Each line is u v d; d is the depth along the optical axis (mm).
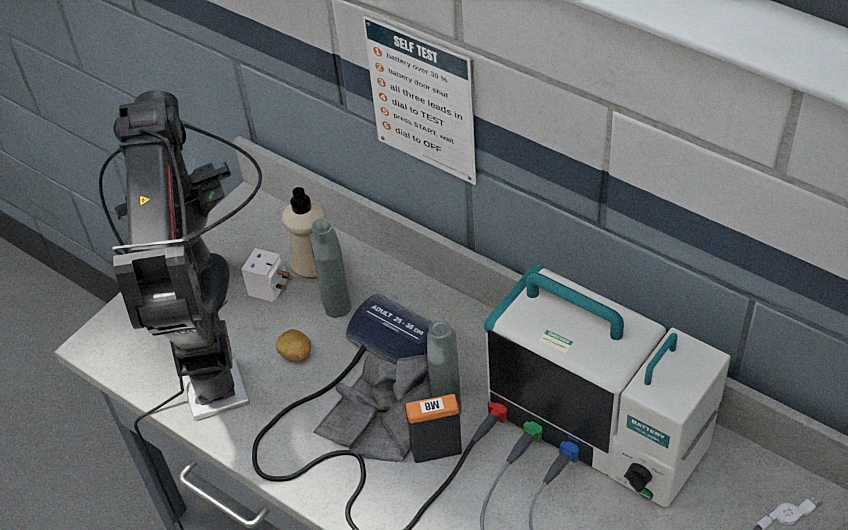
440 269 1953
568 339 1612
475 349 1886
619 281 1734
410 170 1871
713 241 1556
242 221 2095
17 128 2711
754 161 1424
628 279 1718
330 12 1732
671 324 1727
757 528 1647
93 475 2781
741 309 1612
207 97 2099
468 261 1887
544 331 1623
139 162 1547
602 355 1591
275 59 1892
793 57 1307
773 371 1657
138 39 2111
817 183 1384
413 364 1824
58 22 2254
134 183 1529
